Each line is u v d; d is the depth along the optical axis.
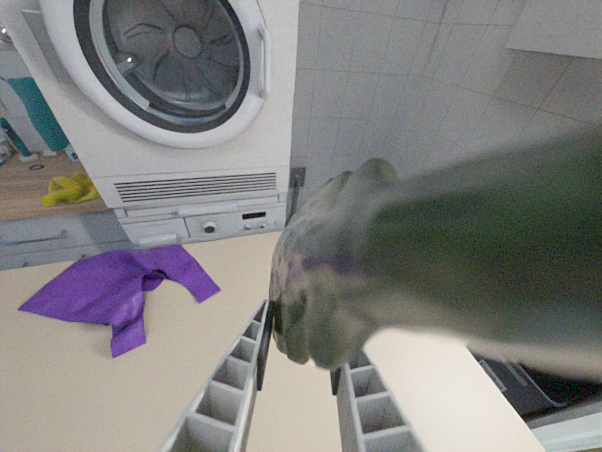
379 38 1.215
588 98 0.781
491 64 1.045
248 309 0.561
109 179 0.683
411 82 1.421
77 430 0.377
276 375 0.460
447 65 1.245
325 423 0.411
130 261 0.605
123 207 0.774
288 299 0.074
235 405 0.073
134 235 0.843
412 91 1.461
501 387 0.834
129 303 0.508
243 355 0.094
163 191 0.754
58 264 0.609
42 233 0.872
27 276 0.576
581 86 0.793
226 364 0.083
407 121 1.564
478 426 0.427
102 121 0.589
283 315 0.079
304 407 0.426
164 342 0.488
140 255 0.594
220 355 0.479
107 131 0.605
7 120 0.997
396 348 0.521
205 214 0.879
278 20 0.563
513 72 0.971
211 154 0.722
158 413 0.401
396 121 1.567
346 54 1.218
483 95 1.092
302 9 1.049
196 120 0.683
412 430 0.065
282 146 0.774
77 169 1.002
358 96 1.380
